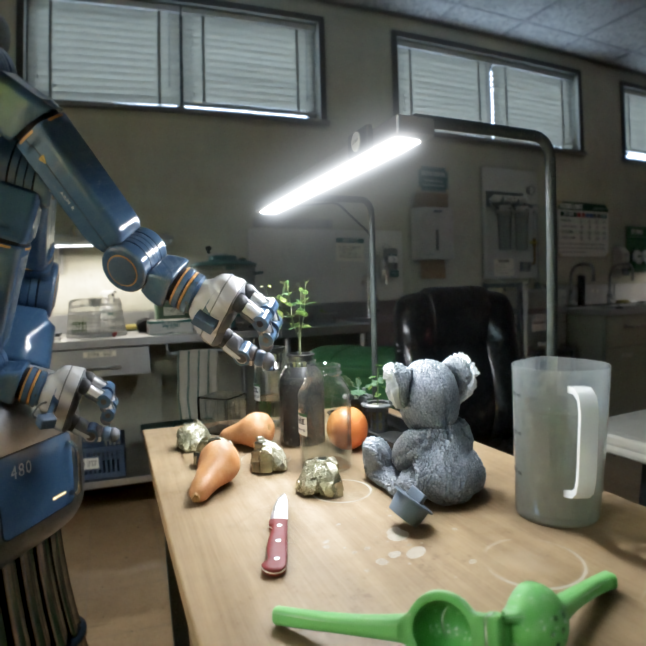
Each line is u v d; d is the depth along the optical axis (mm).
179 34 3140
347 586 523
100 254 2955
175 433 1130
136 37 3002
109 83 2970
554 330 772
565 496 611
